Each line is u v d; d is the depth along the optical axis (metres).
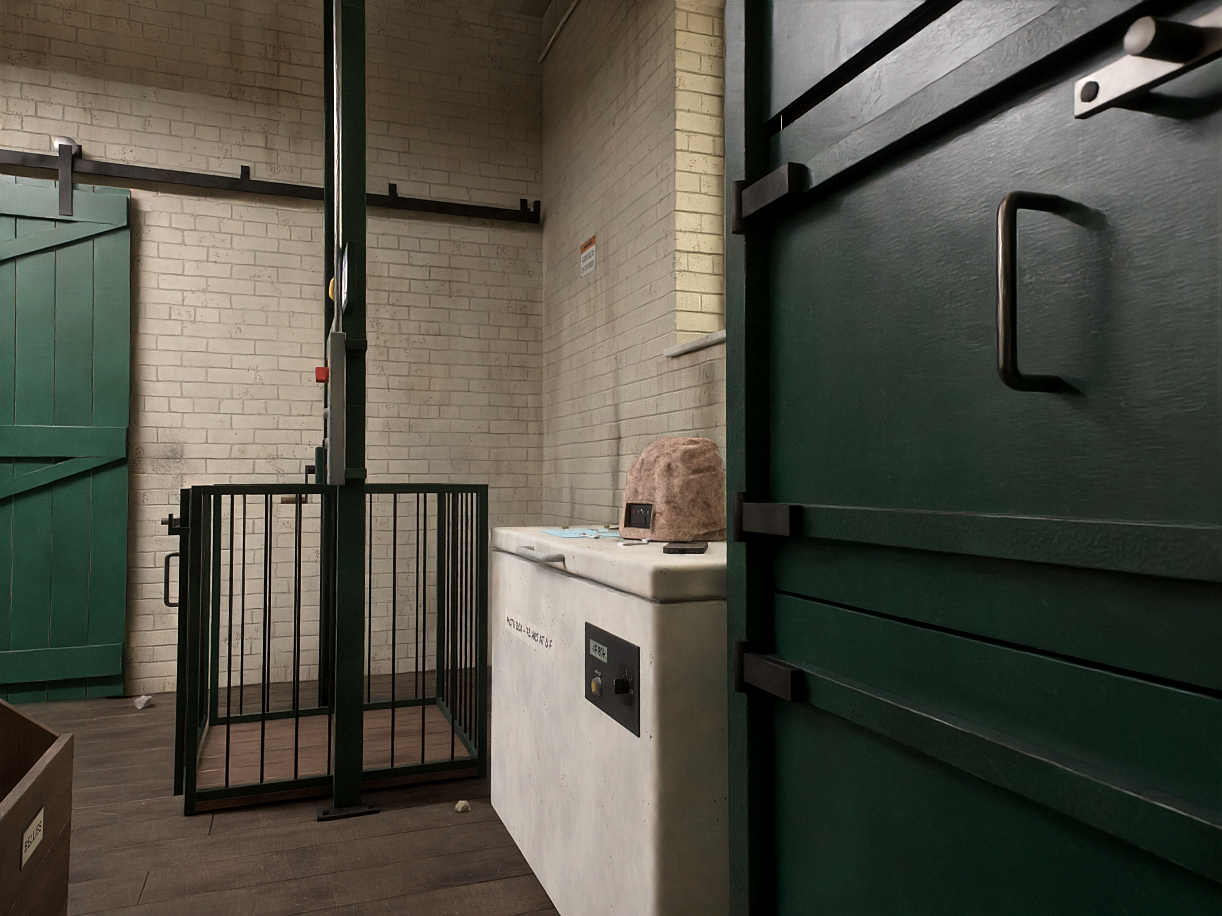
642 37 3.587
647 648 1.537
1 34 4.116
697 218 3.302
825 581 1.112
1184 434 0.676
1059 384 0.781
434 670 4.720
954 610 0.900
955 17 0.910
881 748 1.008
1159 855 0.668
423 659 2.964
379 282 4.654
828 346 1.110
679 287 3.269
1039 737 0.801
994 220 0.855
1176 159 0.686
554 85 4.766
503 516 4.851
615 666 1.674
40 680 4.013
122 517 4.157
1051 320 0.791
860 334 1.049
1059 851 0.782
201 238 4.369
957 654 0.896
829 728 1.103
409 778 2.932
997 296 0.773
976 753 0.836
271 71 4.501
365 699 4.098
